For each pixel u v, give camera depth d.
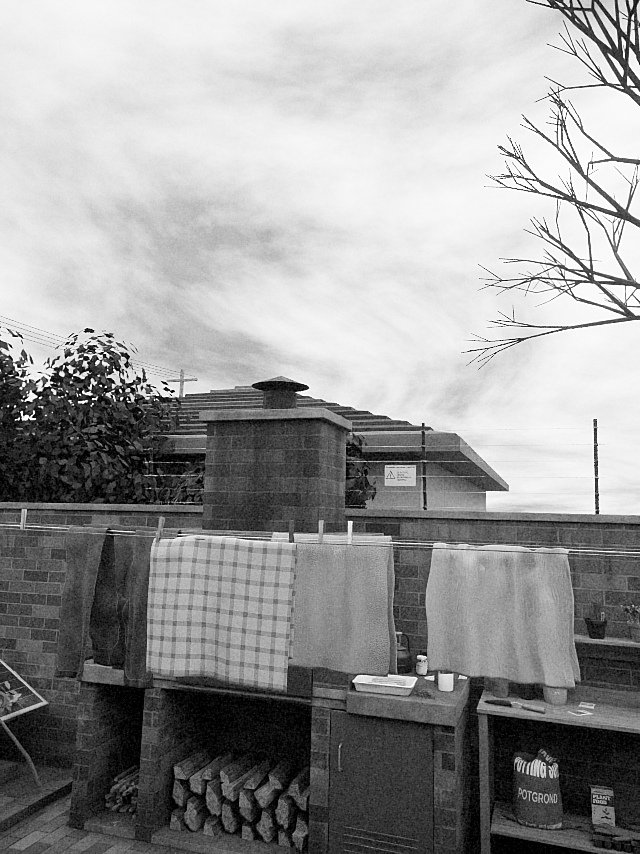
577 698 3.715
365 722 3.411
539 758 3.502
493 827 3.438
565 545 3.867
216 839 3.669
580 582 3.816
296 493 3.849
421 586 4.099
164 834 3.716
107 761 4.047
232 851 3.548
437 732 3.293
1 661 4.878
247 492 3.950
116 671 3.874
